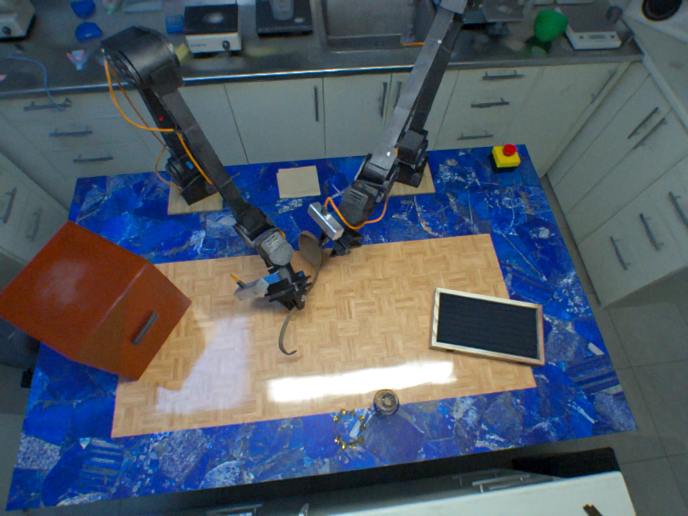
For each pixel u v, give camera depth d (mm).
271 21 1480
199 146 749
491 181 1222
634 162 1654
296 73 1407
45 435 876
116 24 1500
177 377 940
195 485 843
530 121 1830
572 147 2044
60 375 935
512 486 952
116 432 883
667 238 1528
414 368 964
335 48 1461
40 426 884
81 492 830
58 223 1894
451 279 1071
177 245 1097
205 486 842
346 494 1413
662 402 1791
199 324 999
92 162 1737
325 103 1593
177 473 852
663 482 1645
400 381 950
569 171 2088
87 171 1786
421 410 922
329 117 1665
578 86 1662
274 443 883
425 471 1647
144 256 1080
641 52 1507
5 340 1371
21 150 1619
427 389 943
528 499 880
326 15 1688
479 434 902
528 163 1258
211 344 977
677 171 1457
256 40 1474
